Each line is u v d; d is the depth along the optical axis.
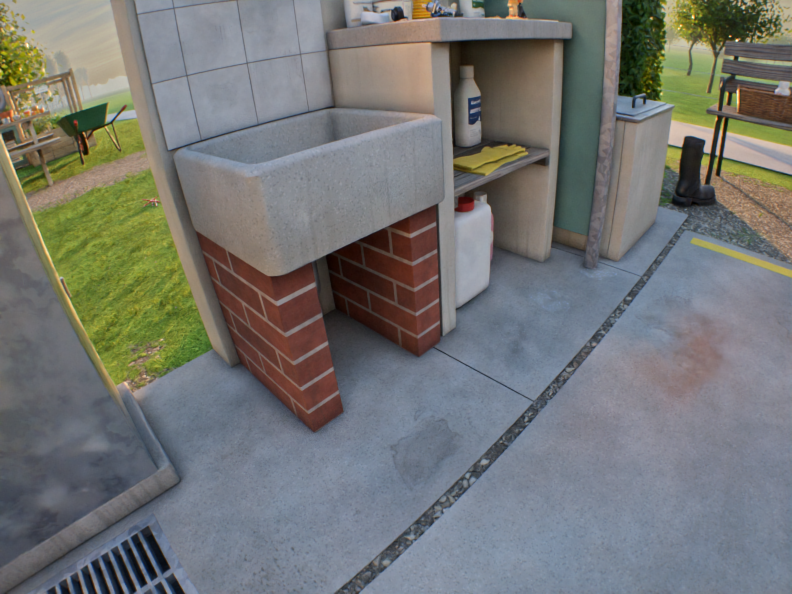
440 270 1.127
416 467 0.882
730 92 2.007
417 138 0.843
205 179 0.767
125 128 6.952
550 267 1.524
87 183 3.545
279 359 0.920
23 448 0.602
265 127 0.988
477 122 1.383
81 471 0.694
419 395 1.058
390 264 1.084
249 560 0.721
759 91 1.689
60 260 1.996
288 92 1.024
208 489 0.858
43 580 0.659
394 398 1.056
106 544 0.735
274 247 0.705
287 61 0.989
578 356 1.128
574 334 1.200
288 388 0.967
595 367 1.079
